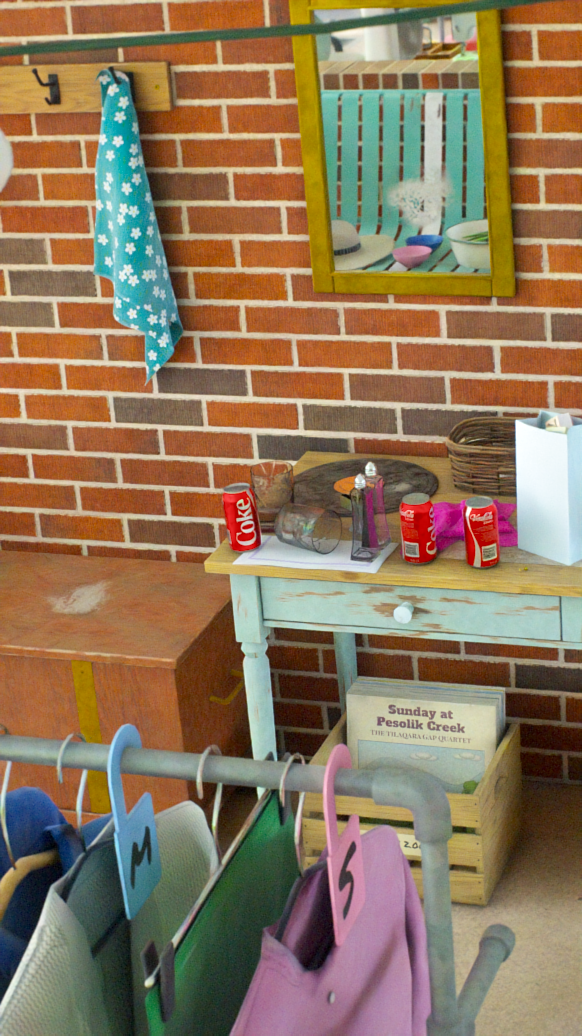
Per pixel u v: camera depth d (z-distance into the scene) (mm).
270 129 4400
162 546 4861
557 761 4739
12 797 2008
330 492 4390
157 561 4773
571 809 4652
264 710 4249
